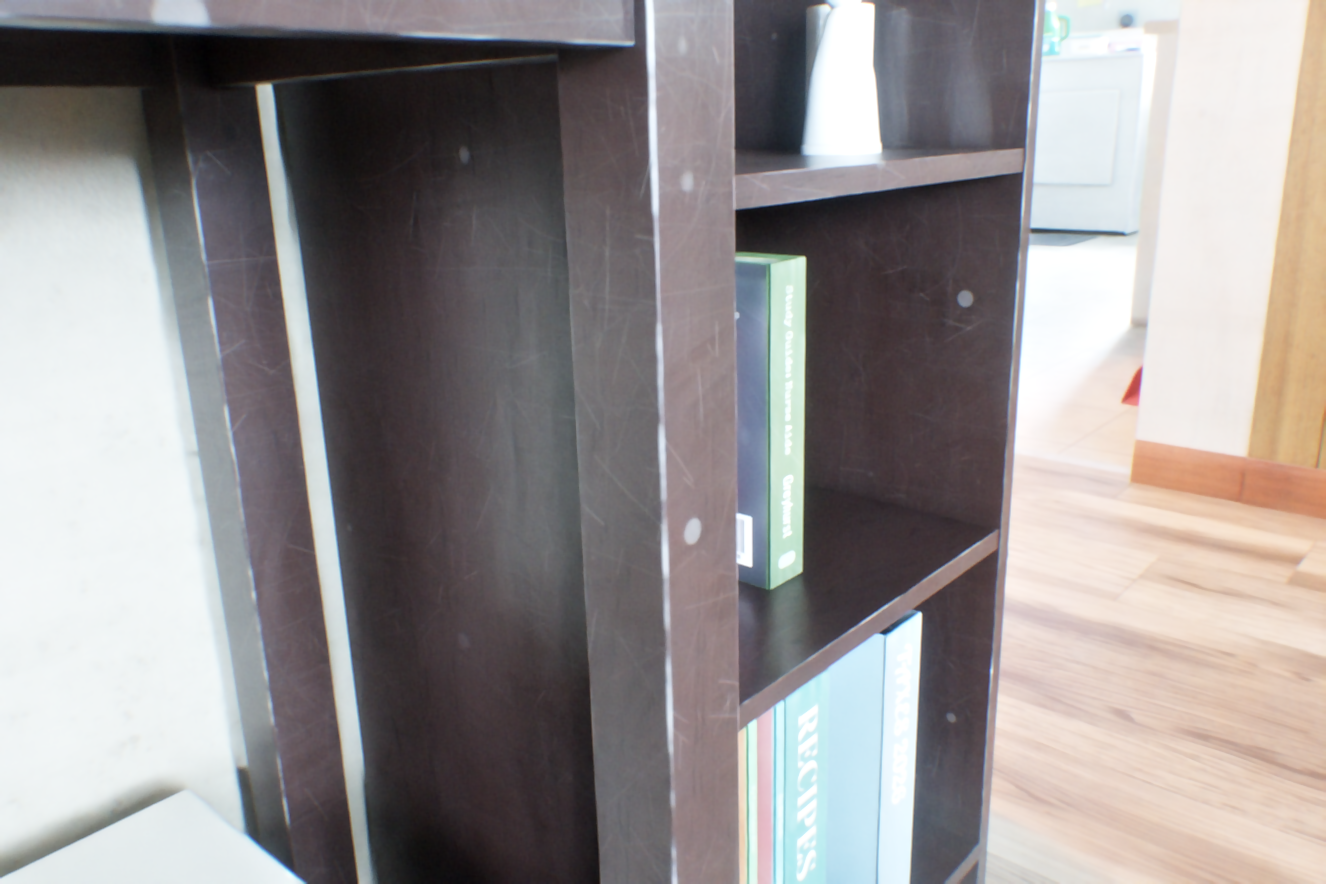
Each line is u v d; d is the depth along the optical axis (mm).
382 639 683
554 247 493
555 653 565
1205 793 1069
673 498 365
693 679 391
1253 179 1719
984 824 891
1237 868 963
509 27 286
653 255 338
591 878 591
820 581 731
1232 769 1106
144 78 521
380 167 568
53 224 546
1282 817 1030
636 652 388
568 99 347
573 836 593
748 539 720
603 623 397
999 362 781
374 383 620
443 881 704
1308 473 1756
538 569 558
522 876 638
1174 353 1861
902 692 760
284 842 644
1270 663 1312
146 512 607
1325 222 1664
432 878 713
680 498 367
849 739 768
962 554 770
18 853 585
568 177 355
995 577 824
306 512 609
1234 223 1752
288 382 587
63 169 545
